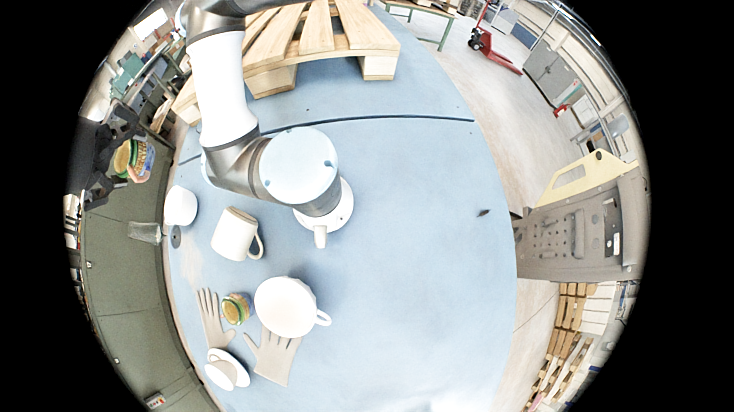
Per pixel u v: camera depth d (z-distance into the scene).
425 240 0.356
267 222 0.354
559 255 0.306
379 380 0.272
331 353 0.291
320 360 0.284
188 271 0.310
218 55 0.086
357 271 0.338
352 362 0.286
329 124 0.415
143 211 0.602
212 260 0.325
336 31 0.571
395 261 0.344
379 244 0.352
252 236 0.310
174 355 0.416
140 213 0.567
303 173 0.163
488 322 0.306
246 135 0.171
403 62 0.502
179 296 0.286
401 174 0.388
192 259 0.320
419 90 0.461
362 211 0.366
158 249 0.727
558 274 0.282
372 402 0.249
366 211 0.366
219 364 0.204
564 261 0.273
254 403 0.213
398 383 0.268
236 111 0.149
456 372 0.269
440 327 0.309
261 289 0.261
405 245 0.352
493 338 0.291
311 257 0.341
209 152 0.153
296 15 0.414
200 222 0.345
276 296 0.303
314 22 0.372
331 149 0.171
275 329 0.242
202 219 0.347
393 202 0.373
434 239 0.356
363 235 0.355
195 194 0.362
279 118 0.419
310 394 0.251
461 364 0.276
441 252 0.350
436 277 0.337
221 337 0.273
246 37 0.368
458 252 0.351
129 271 0.349
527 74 1.680
